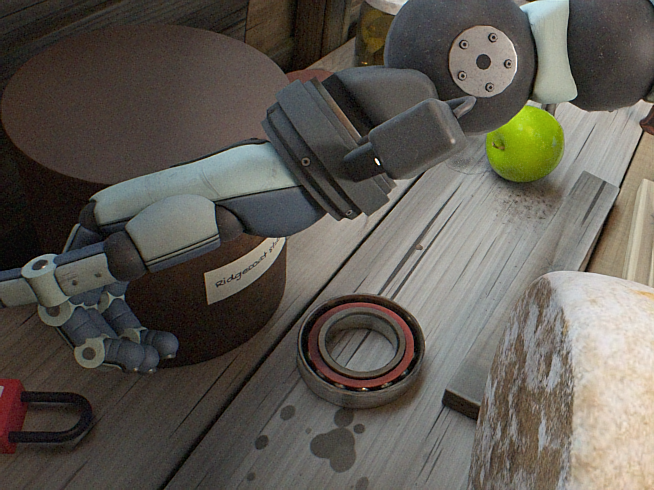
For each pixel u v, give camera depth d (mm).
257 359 420
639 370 256
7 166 386
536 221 635
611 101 307
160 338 249
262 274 401
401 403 441
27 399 320
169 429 360
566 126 781
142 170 293
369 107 245
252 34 626
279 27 671
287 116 240
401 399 443
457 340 499
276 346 440
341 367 420
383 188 265
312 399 416
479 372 461
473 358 467
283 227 248
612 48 288
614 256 642
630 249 634
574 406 243
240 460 367
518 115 618
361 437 411
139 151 300
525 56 272
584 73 294
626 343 264
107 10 416
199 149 318
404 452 416
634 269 608
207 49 377
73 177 273
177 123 324
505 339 380
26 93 293
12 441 302
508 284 562
